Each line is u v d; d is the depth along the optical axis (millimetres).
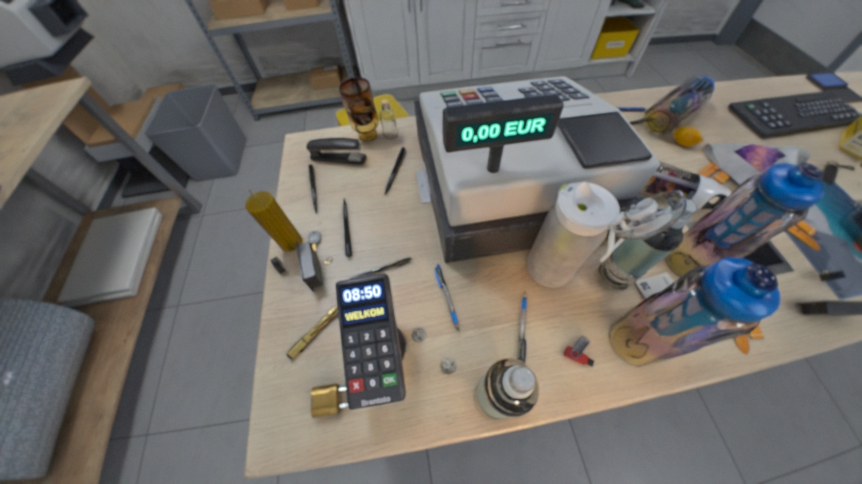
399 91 2348
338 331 543
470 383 493
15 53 1222
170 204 1709
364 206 690
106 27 1975
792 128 777
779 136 786
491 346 523
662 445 1182
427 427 461
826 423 1185
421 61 2119
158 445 1217
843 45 2036
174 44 2161
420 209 681
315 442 453
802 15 2240
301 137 822
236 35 2197
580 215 412
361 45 1961
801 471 1104
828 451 1132
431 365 509
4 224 1332
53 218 1567
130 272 1414
